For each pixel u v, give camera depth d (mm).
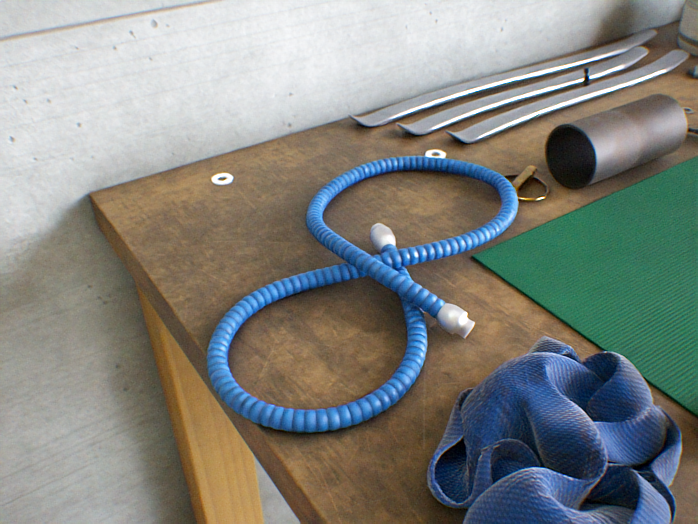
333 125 756
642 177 653
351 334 480
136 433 837
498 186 607
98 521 875
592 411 396
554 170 648
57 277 673
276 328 486
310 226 554
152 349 785
